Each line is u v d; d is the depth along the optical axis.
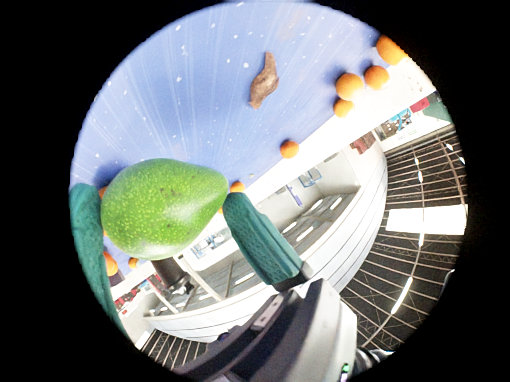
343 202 8.406
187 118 0.069
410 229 3.757
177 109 0.052
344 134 0.297
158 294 3.007
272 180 0.630
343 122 0.266
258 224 0.063
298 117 0.196
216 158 0.178
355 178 7.375
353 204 6.689
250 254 0.065
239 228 0.072
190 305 4.707
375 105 0.138
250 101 0.098
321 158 0.431
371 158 8.303
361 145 7.215
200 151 0.130
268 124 0.172
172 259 0.202
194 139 0.102
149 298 4.059
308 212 11.669
